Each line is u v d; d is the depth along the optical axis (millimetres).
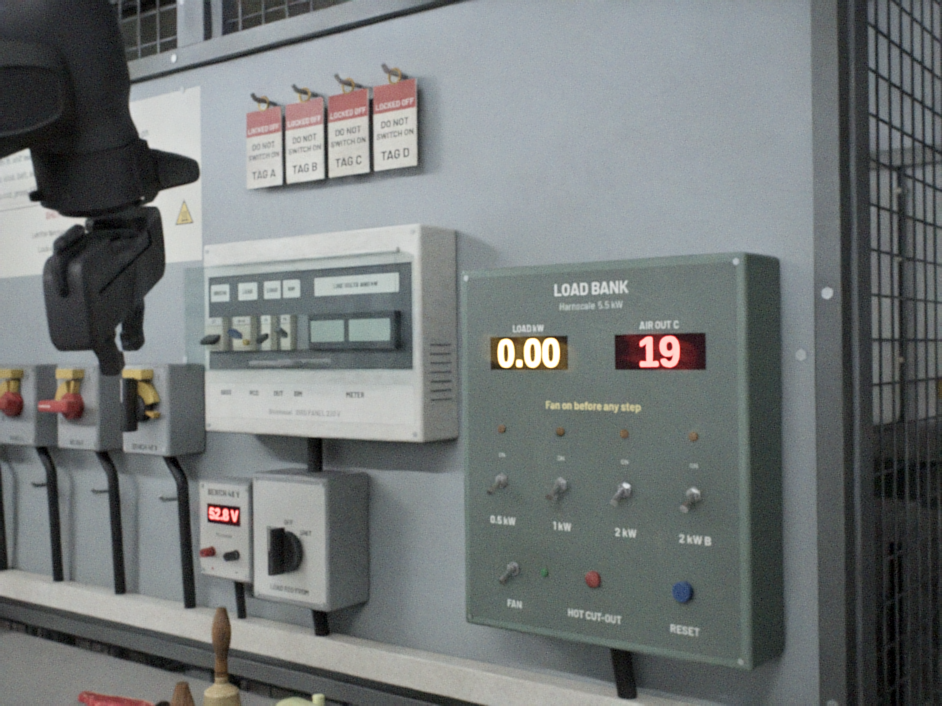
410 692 1406
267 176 1527
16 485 1951
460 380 1355
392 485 1423
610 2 1227
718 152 1150
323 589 1387
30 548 1925
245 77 1587
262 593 1454
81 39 839
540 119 1283
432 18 1379
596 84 1238
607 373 1129
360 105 1422
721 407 1054
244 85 1588
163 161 918
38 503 1910
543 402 1176
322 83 1495
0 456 1982
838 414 1062
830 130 1065
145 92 1726
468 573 1238
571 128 1258
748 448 1040
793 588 1104
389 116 1393
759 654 1054
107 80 859
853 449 1087
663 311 1090
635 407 1110
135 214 972
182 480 1623
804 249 1096
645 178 1202
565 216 1263
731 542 1049
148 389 1592
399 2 1392
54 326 858
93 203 879
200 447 1633
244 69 1588
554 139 1272
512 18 1306
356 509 1426
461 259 1354
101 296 881
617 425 1122
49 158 867
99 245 886
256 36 1551
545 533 1175
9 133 801
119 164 882
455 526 1361
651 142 1197
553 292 1168
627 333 1115
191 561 1631
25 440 1808
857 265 1086
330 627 1490
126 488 1760
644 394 1103
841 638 1061
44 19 821
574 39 1255
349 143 1434
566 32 1261
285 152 1538
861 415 1090
